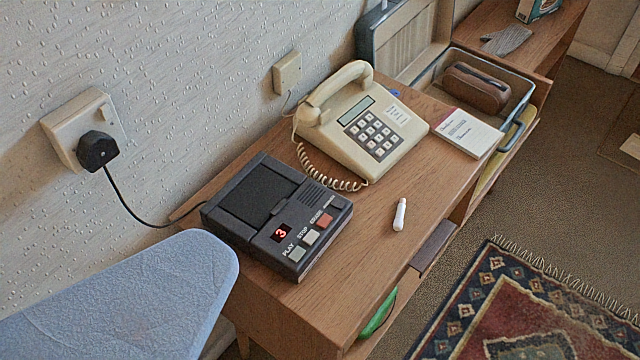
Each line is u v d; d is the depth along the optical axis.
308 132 1.047
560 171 1.945
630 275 1.681
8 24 0.578
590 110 2.146
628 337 1.548
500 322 1.574
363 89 1.090
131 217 0.909
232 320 1.190
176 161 0.934
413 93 1.174
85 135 0.687
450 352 1.517
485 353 1.516
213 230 0.930
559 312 1.595
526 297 1.625
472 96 1.470
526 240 1.759
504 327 1.565
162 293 0.696
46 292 0.832
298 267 0.844
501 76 1.522
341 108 1.061
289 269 0.845
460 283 1.653
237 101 0.993
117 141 0.747
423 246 0.996
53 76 0.654
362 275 0.893
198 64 0.856
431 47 1.560
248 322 1.110
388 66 1.408
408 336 1.551
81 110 0.676
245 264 0.904
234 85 0.961
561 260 1.713
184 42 0.806
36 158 0.693
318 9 1.062
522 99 1.428
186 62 0.831
